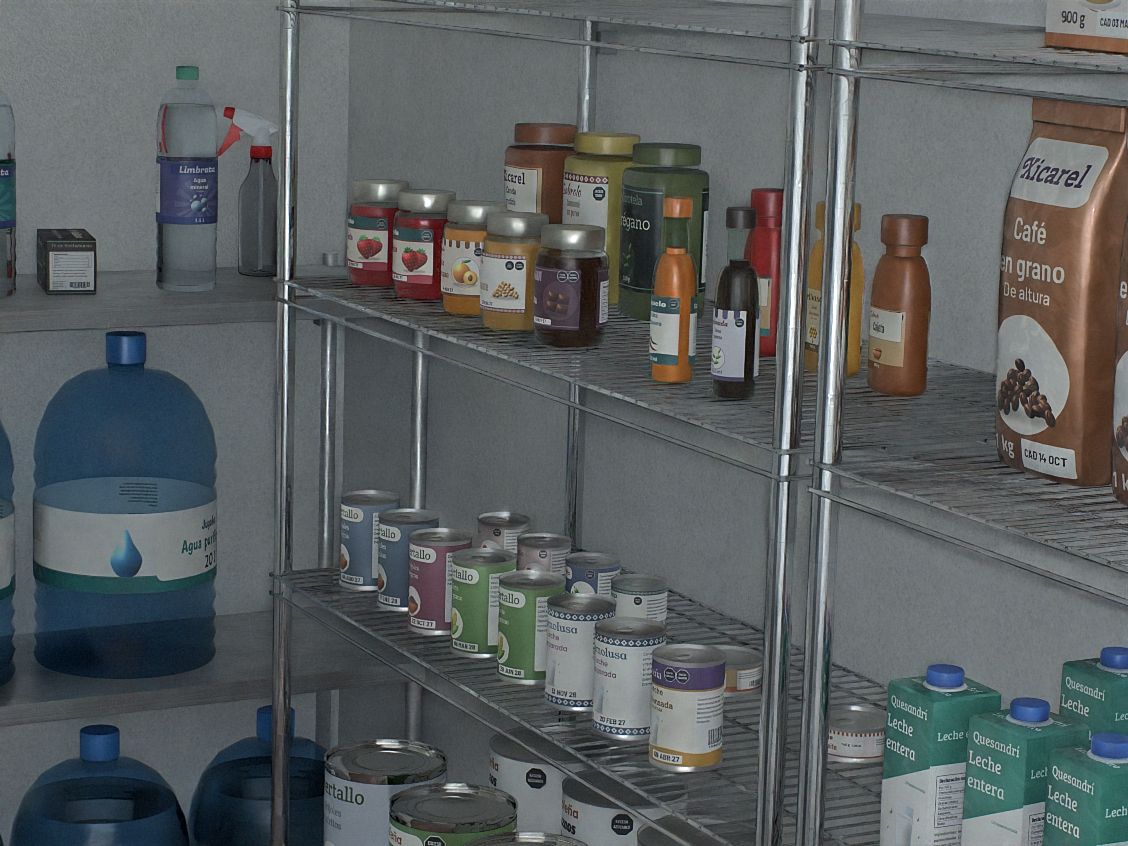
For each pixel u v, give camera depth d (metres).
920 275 2.704
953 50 2.176
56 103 4.191
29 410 4.255
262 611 4.464
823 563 2.396
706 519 3.485
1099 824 2.157
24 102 4.168
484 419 4.037
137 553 4.010
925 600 3.070
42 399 4.261
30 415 4.257
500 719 4.046
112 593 4.015
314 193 4.412
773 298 2.933
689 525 3.524
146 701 3.994
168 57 4.260
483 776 4.108
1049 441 2.312
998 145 2.904
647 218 3.148
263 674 4.097
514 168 3.416
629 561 3.671
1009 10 2.875
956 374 2.893
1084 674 2.449
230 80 4.314
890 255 2.718
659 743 2.770
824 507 2.387
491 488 4.029
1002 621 2.945
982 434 2.545
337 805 3.477
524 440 3.925
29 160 4.187
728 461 2.513
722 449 3.441
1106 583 2.787
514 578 3.084
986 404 2.699
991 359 2.936
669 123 3.511
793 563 2.464
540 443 3.882
